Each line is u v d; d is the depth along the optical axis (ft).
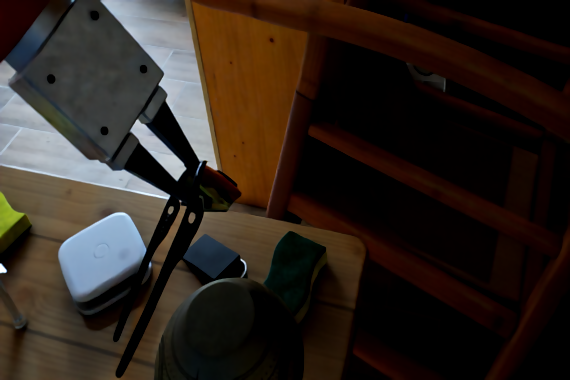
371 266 5.758
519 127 4.139
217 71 5.425
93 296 2.466
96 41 1.481
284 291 2.413
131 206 2.936
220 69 5.399
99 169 7.053
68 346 2.437
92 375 2.339
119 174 6.965
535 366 4.098
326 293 2.490
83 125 1.463
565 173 6.348
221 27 5.111
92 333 2.467
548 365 4.096
